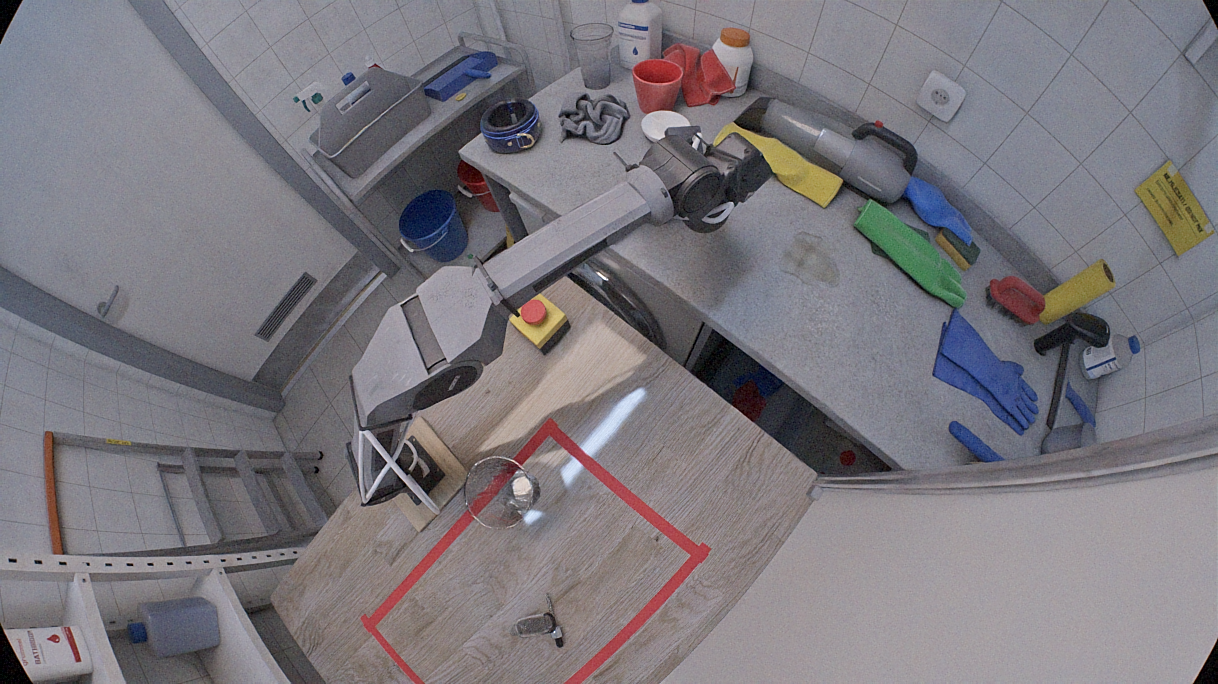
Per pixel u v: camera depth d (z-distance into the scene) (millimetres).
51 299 343
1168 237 194
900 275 566
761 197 638
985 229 569
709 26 717
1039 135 359
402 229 1340
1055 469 132
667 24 782
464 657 446
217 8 437
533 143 685
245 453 971
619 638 456
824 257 586
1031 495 154
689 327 817
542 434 578
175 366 877
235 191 887
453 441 581
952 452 448
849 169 586
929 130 548
